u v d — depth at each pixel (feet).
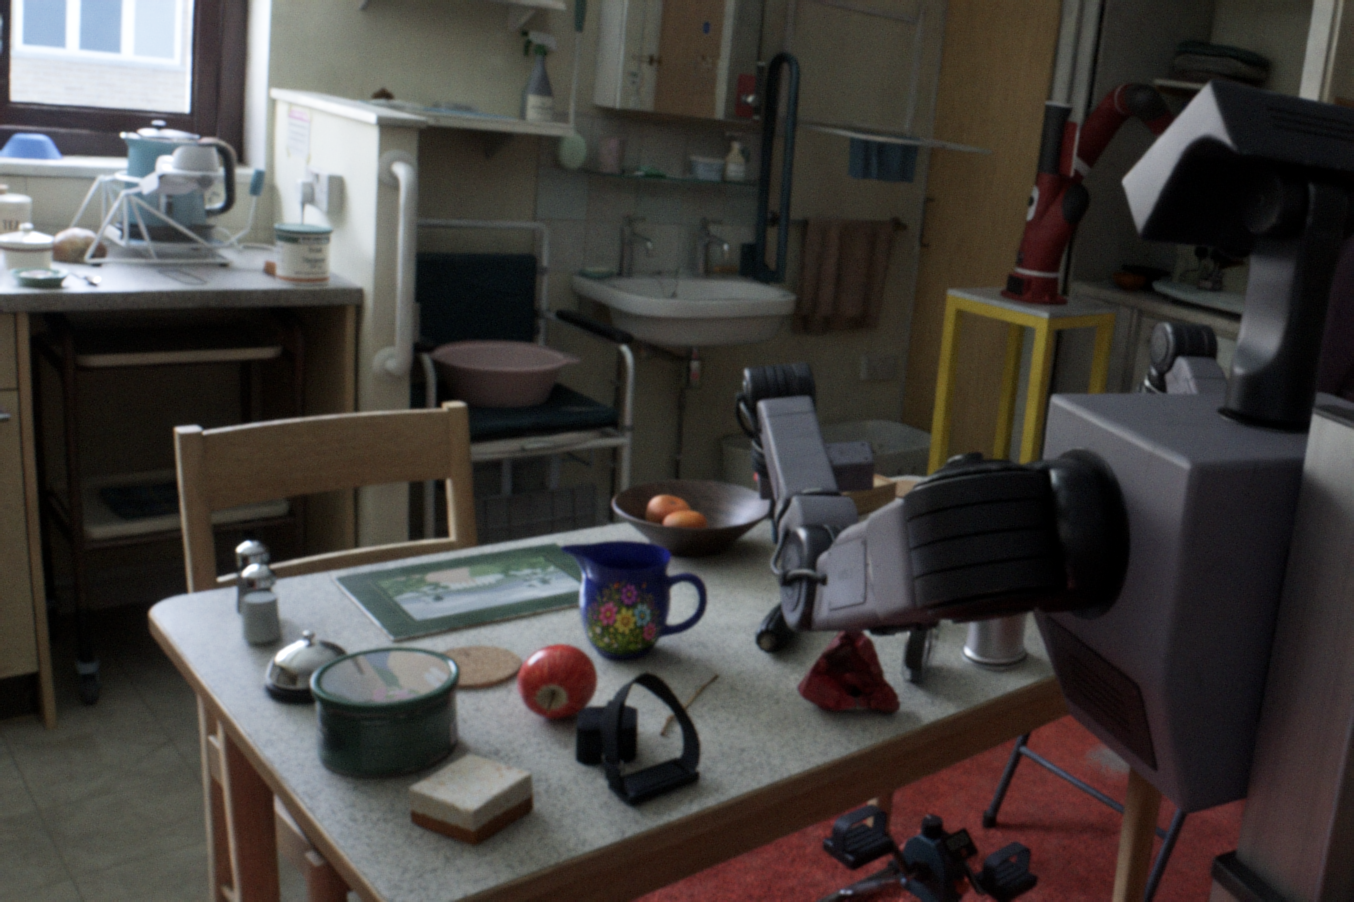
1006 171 13.708
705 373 12.581
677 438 12.371
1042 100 13.342
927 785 8.351
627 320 10.701
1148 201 2.988
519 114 10.362
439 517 10.548
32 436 6.492
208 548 4.932
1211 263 15.101
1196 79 14.045
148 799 6.442
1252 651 2.821
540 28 10.333
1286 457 2.761
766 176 12.450
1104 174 13.826
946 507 2.601
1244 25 14.595
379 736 3.420
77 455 6.843
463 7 9.747
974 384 14.220
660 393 12.188
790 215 13.017
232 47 8.795
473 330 10.099
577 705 3.946
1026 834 7.967
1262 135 2.808
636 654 4.477
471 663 4.188
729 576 5.418
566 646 3.990
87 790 6.376
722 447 12.963
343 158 7.992
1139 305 13.289
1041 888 7.408
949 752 4.831
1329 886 2.668
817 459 3.930
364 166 7.786
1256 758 2.814
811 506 3.704
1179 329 5.129
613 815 3.518
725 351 12.726
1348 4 11.304
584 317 10.271
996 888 6.532
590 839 3.382
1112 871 7.713
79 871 5.738
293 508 8.208
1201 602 2.680
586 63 10.759
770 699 4.390
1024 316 11.661
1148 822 6.250
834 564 3.272
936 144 12.525
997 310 11.794
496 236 10.442
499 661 4.243
